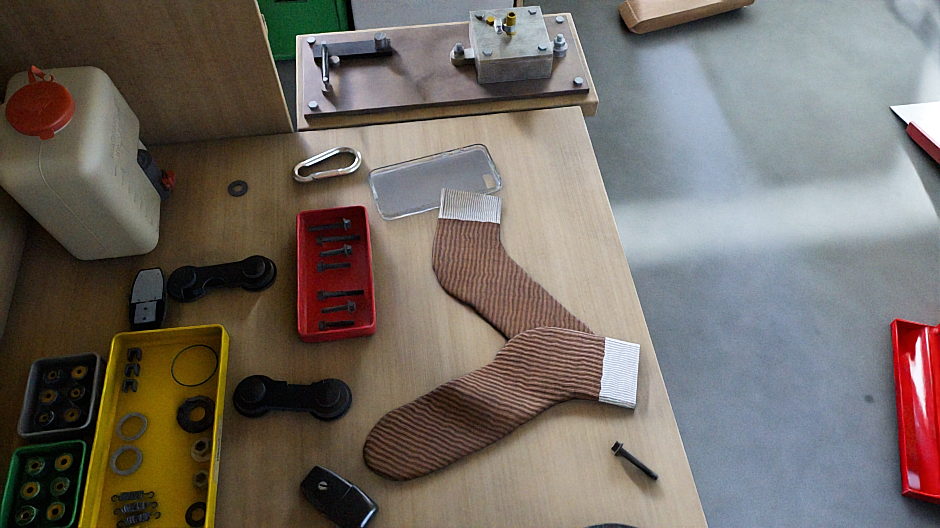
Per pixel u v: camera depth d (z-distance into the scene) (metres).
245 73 0.772
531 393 0.669
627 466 0.638
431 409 0.660
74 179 0.615
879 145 2.047
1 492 0.622
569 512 0.616
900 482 1.531
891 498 1.513
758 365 1.675
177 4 0.692
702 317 1.743
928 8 2.374
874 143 2.051
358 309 0.719
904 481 1.513
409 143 0.842
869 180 1.978
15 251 0.741
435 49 0.918
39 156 0.608
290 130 0.852
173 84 0.772
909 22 2.336
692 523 0.612
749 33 2.303
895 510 1.499
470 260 0.749
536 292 0.728
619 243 0.767
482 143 0.843
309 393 0.660
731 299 1.771
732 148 2.038
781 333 1.721
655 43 2.274
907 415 1.605
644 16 2.259
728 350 1.696
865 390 1.643
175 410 0.661
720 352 1.693
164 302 0.711
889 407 1.622
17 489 0.618
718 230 1.883
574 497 0.623
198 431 0.645
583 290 0.736
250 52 0.750
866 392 1.641
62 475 0.628
